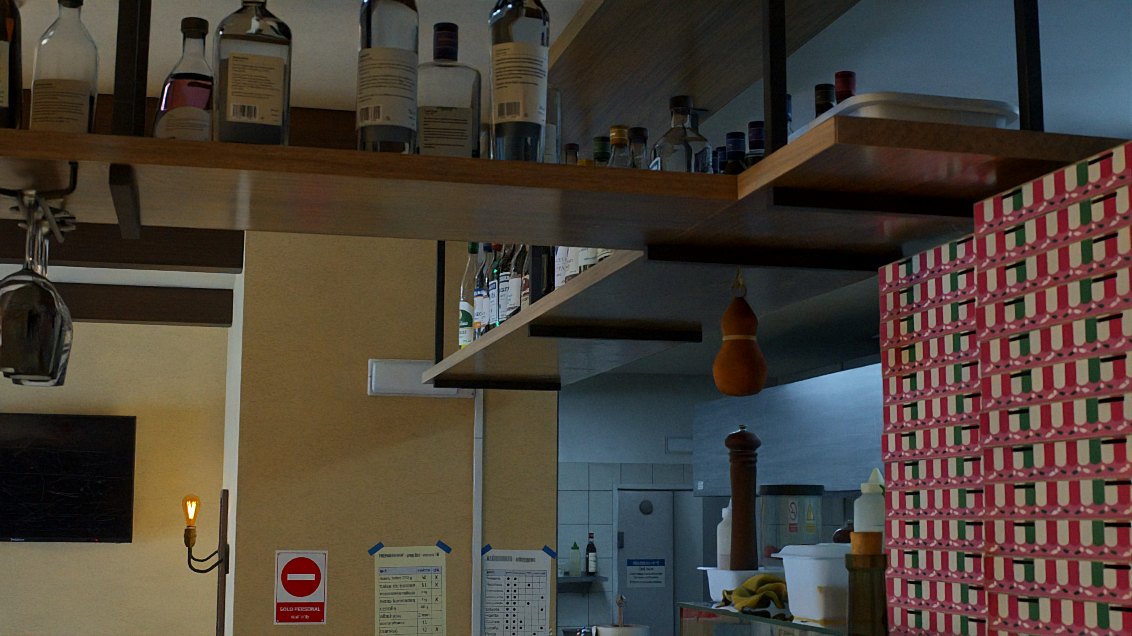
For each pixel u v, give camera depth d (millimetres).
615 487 8883
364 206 1802
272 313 4274
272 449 4222
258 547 4175
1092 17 2580
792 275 2297
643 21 2495
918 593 1943
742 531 2699
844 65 2874
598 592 8769
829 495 8042
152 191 1721
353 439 4283
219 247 4429
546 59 1763
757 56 2680
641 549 11028
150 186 1695
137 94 1903
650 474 8949
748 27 2521
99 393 6491
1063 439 1472
